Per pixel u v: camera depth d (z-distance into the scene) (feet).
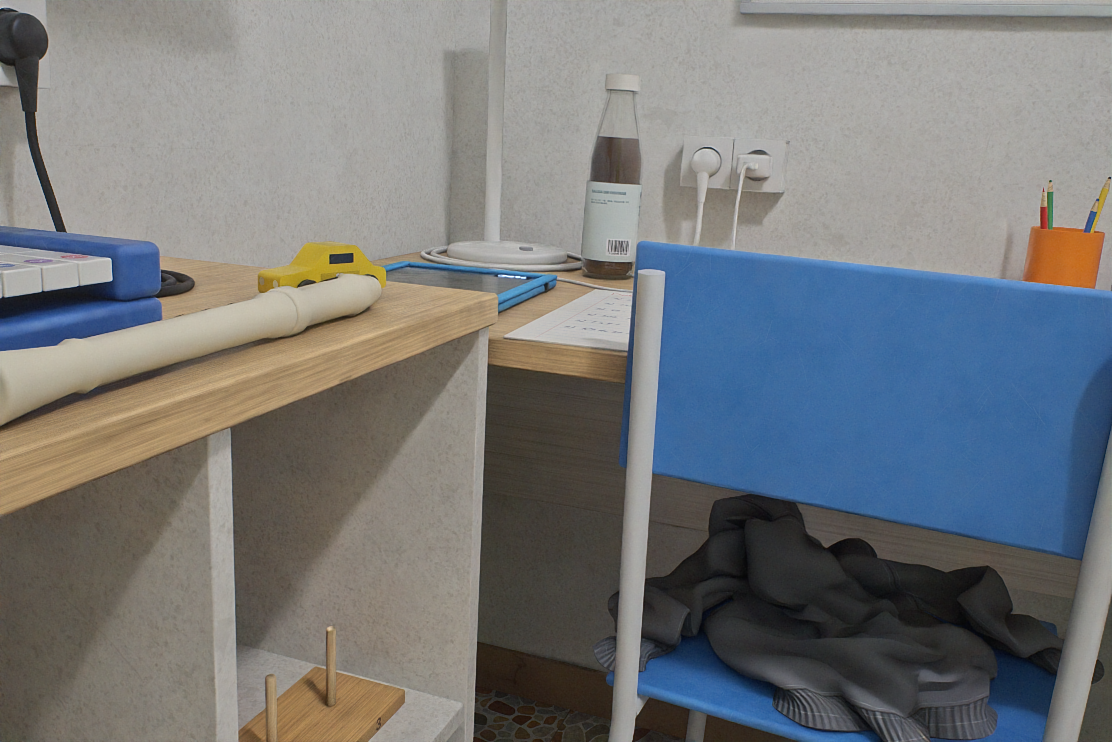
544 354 2.603
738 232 4.349
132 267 1.639
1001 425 2.149
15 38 2.209
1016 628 3.033
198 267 2.706
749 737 4.793
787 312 2.292
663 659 2.906
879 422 2.254
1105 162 3.808
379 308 2.241
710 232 4.392
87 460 1.297
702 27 4.225
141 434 1.385
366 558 2.793
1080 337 2.052
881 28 3.985
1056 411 2.098
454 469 2.633
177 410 1.449
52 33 2.524
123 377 1.462
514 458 4.736
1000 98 3.888
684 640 3.024
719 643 2.914
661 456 2.493
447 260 4.000
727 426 2.406
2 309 1.530
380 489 2.729
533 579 5.071
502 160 4.664
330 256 2.248
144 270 1.665
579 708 5.094
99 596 1.744
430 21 4.380
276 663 2.924
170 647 1.709
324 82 3.678
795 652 2.850
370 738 2.579
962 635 2.953
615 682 2.692
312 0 3.543
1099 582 2.091
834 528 4.263
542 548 5.015
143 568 1.693
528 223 4.683
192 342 1.585
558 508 4.937
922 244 4.097
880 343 2.220
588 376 2.573
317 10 3.579
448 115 4.662
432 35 4.414
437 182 4.645
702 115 4.300
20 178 2.490
